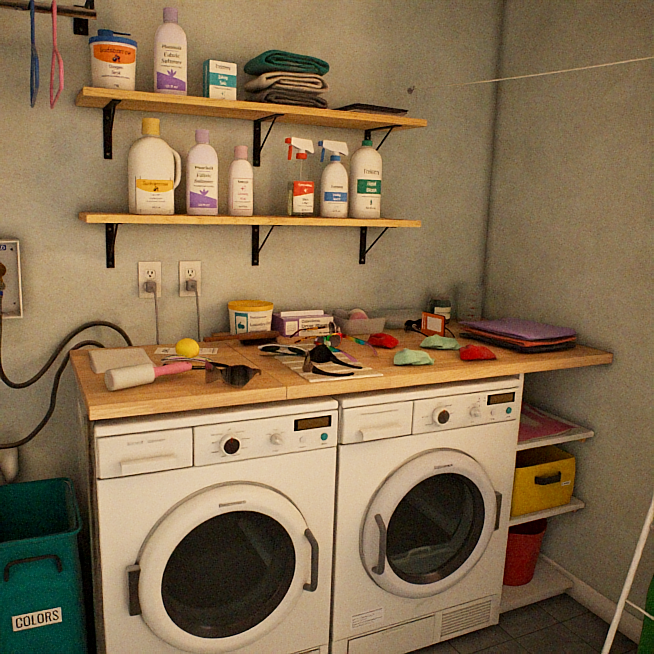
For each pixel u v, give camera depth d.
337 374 1.670
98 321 1.993
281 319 2.160
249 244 2.183
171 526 1.484
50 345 1.967
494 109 2.511
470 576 1.991
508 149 2.462
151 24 1.919
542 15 2.260
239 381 1.552
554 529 2.346
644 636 1.509
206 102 1.800
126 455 1.446
